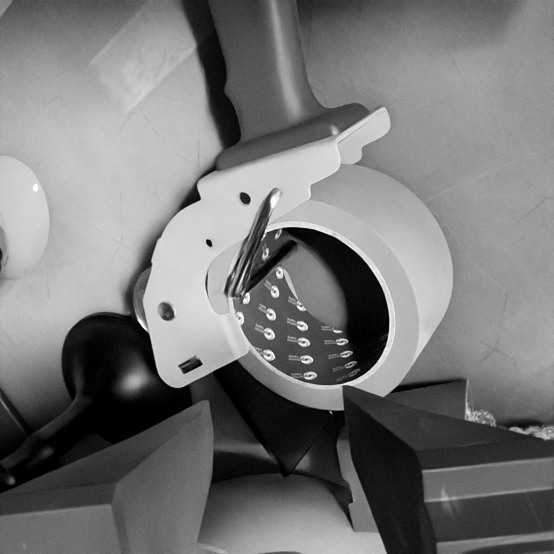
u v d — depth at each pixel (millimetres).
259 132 352
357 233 335
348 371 378
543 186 350
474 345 392
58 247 496
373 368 357
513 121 346
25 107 468
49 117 463
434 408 373
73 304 508
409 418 169
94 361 490
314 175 328
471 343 392
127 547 148
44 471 570
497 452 140
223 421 485
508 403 395
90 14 425
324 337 411
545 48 330
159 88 422
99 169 459
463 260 379
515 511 135
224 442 491
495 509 136
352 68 370
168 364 404
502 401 396
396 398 394
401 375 352
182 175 435
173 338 396
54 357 533
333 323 424
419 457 142
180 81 415
